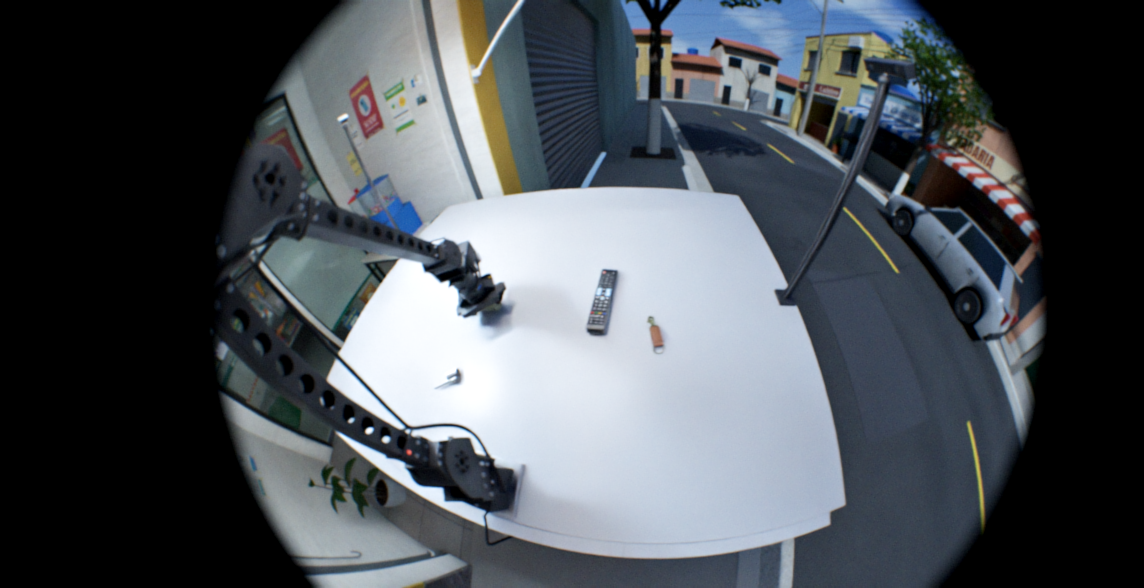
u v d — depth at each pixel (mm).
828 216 406
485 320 604
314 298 868
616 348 550
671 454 402
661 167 3567
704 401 466
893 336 1592
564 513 330
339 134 639
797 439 391
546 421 443
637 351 545
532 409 458
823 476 328
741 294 647
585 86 2534
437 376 492
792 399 449
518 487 344
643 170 3466
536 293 662
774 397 457
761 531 285
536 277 703
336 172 836
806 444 380
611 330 581
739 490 345
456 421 426
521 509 327
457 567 570
